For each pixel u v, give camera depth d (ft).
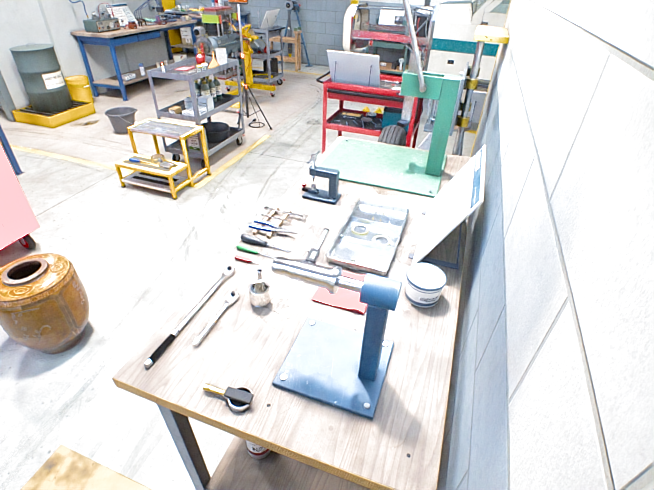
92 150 13.444
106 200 10.676
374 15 23.242
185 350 3.101
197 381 2.875
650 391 0.734
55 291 5.784
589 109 1.490
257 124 16.072
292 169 12.652
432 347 3.213
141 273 8.242
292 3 23.364
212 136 12.901
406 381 2.939
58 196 10.778
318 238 4.437
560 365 1.204
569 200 1.491
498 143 4.370
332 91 10.505
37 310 5.670
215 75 16.894
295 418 2.667
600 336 0.991
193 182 11.698
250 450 4.445
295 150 13.948
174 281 8.076
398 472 2.396
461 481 2.159
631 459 0.738
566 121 1.781
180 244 9.132
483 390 2.193
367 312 2.485
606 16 1.514
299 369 2.950
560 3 2.525
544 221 1.776
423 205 5.137
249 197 11.059
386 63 23.502
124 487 2.117
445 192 4.690
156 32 19.076
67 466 2.189
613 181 1.130
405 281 3.880
